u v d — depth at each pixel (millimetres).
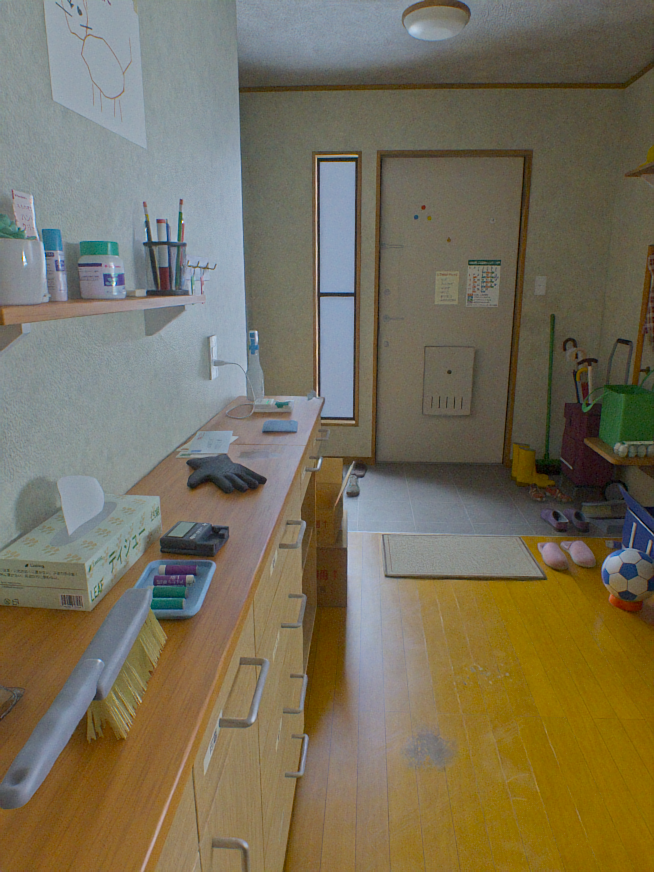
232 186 1868
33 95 747
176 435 1361
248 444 1399
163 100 1225
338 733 1632
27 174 740
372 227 3692
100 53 927
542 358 3829
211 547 813
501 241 3733
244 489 1086
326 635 2096
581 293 3712
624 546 2662
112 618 557
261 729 907
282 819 1166
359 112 3530
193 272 1423
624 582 2187
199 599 677
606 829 1327
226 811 673
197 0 1442
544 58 3045
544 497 3391
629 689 1801
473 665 1927
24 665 580
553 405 3901
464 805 1398
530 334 3796
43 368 791
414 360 3957
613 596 2285
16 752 470
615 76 3287
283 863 1193
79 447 896
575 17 2559
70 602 679
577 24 2629
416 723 1669
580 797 1415
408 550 2749
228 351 1860
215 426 1571
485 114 3488
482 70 3236
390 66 3190
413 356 3951
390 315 3893
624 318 3417
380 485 3667
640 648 2008
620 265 3477
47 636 629
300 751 1567
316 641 2060
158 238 1085
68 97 833
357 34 2773
